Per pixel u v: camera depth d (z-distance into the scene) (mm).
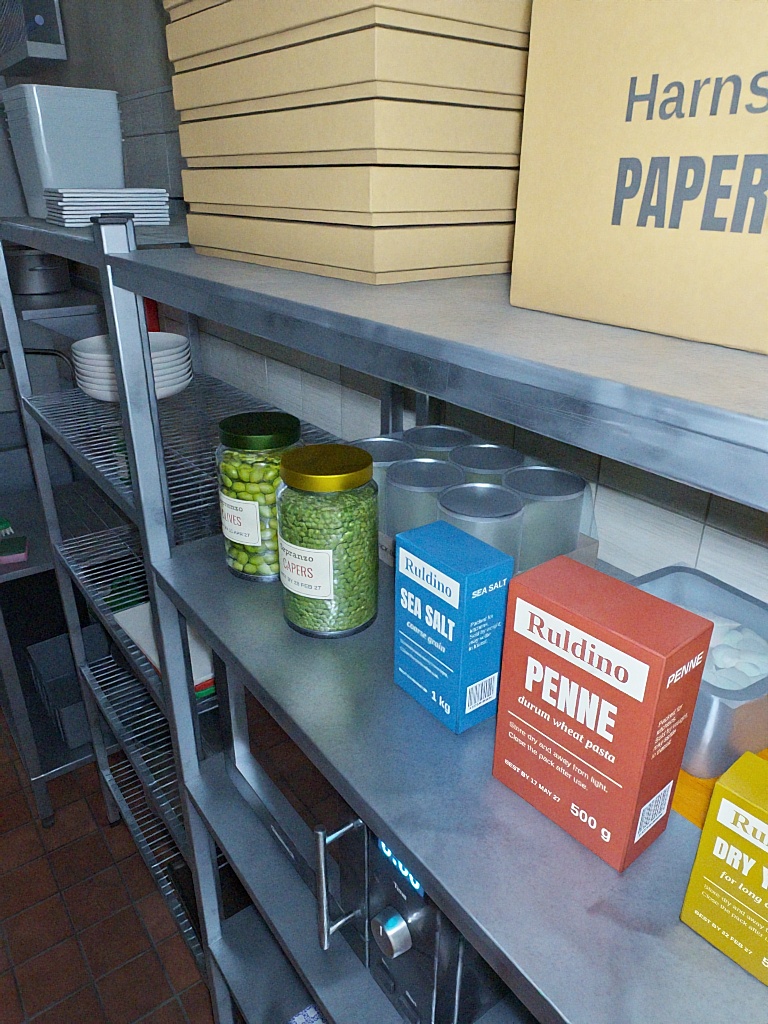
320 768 647
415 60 503
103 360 1490
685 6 327
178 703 1037
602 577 527
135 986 1799
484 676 640
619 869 518
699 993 443
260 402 1616
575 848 538
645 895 503
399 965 742
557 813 552
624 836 505
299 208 596
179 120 1664
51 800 2336
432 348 375
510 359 332
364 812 594
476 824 558
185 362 1609
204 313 607
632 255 379
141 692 2337
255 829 1016
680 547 860
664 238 362
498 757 589
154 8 1647
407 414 1234
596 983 448
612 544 942
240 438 818
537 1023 784
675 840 545
